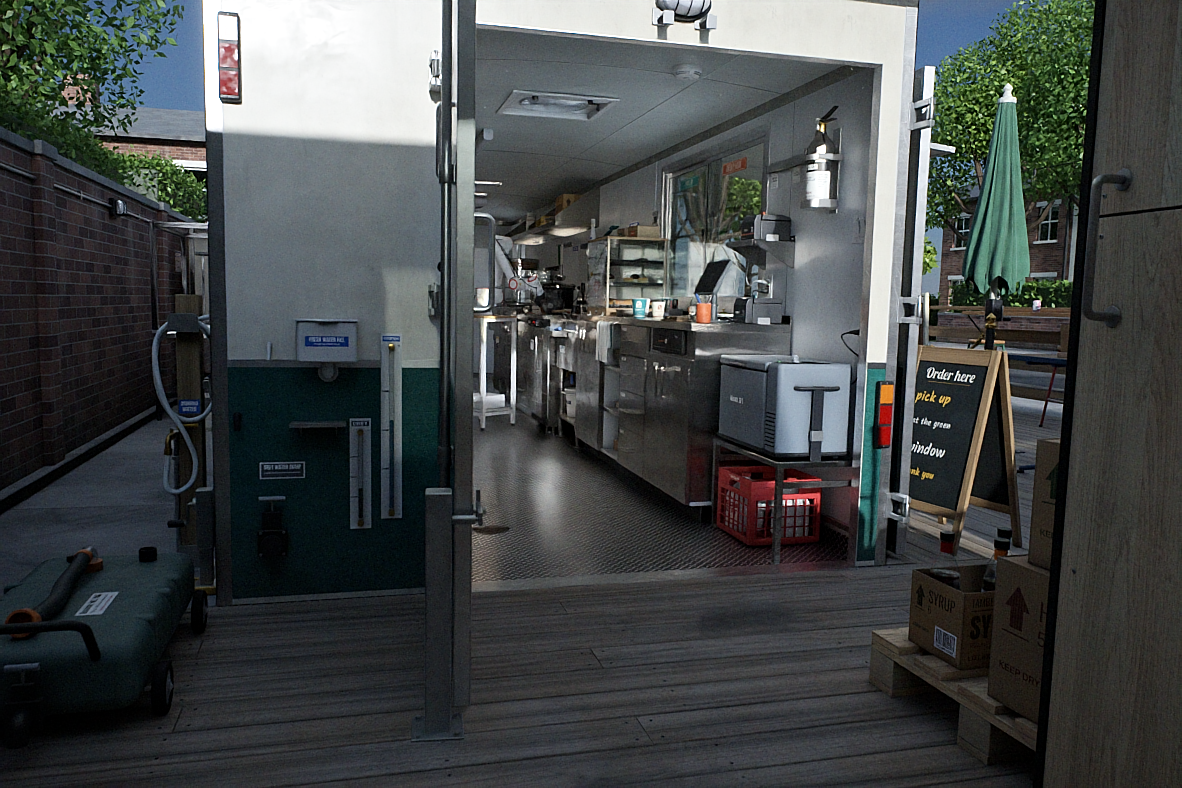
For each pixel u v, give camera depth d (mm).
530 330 7073
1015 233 6180
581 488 4805
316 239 2829
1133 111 1283
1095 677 1353
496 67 3979
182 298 3142
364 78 2814
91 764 1894
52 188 5108
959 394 3762
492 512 4217
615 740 2048
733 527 3851
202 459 3219
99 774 1855
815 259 3906
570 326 6208
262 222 2783
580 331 5759
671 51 3704
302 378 2863
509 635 2680
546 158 6531
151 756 1932
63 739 1997
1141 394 1268
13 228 4636
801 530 3912
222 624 2713
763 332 4078
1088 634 1368
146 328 7630
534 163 6790
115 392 6617
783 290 4197
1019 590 1901
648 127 5201
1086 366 1373
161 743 1989
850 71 3620
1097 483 1350
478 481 4929
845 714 2205
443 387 2159
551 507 4346
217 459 2821
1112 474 1321
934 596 2216
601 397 5495
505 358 8398
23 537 3615
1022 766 1971
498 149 6223
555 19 2946
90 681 1967
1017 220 6205
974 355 3724
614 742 2038
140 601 2263
